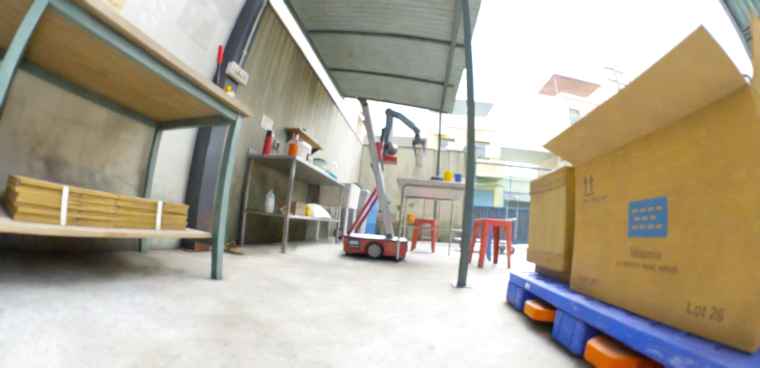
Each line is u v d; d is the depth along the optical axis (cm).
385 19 243.7
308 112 329.2
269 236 259.6
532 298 90.3
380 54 314.1
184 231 85.0
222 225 97.7
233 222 198.6
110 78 56.4
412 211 632.0
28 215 21.5
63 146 53.6
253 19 162.1
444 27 236.2
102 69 49.3
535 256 97.6
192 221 140.3
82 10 21.7
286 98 267.0
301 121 312.3
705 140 22.5
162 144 119.1
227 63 153.0
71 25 23.8
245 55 165.4
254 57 196.2
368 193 436.6
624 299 42.5
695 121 24.5
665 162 33.9
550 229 88.0
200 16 122.3
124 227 57.6
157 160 116.8
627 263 44.1
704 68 16.8
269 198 226.7
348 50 314.7
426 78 347.0
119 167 89.8
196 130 147.0
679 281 27.1
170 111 95.3
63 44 27.9
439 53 283.2
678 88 24.1
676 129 30.0
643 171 41.1
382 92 423.2
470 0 188.5
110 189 84.8
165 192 125.3
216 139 152.6
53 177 49.6
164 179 123.8
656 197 36.7
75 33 27.4
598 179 59.6
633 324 32.3
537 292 77.2
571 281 68.1
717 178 20.1
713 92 17.9
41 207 26.2
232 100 91.9
